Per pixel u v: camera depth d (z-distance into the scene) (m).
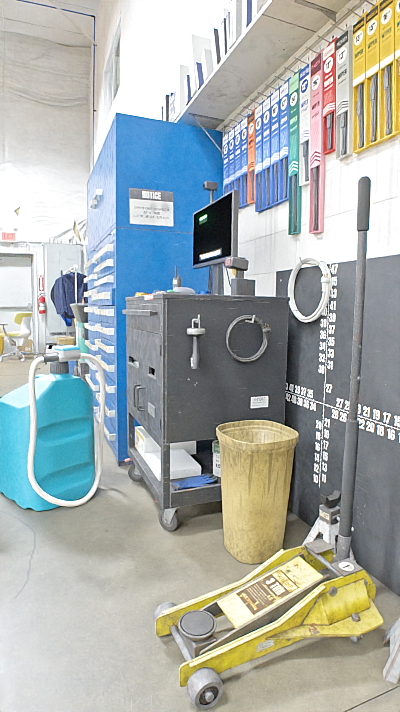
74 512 2.024
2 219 8.576
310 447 1.896
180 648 1.144
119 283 2.503
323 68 1.677
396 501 1.430
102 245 2.967
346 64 1.550
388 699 1.022
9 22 7.948
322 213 1.766
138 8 4.685
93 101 8.008
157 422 1.778
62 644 1.201
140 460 2.212
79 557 1.651
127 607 1.371
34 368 1.884
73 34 8.394
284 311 1.870
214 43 2.093
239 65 1.996
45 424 1.982
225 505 1.688
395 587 1.434
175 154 2.541
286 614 1.160
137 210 2.493
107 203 2.721
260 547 1.611
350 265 1.615
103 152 2.842
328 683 1.077
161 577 1.537
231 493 1.628
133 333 2.170
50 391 1.982
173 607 1.237
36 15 7.784
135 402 2.176
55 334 9.076
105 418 3.072
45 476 2.010
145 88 4.450
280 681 1.086
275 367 1.885
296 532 1.868
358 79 1.500
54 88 8.642
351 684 1.072
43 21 7.956
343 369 1.674
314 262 1.848
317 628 1.171
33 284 8.910
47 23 8.020
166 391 1.702
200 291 1.883
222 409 1.808
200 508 2.093
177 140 2.535
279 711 0.996
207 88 2.223
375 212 1.498
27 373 6.275
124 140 2.417
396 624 1.176
